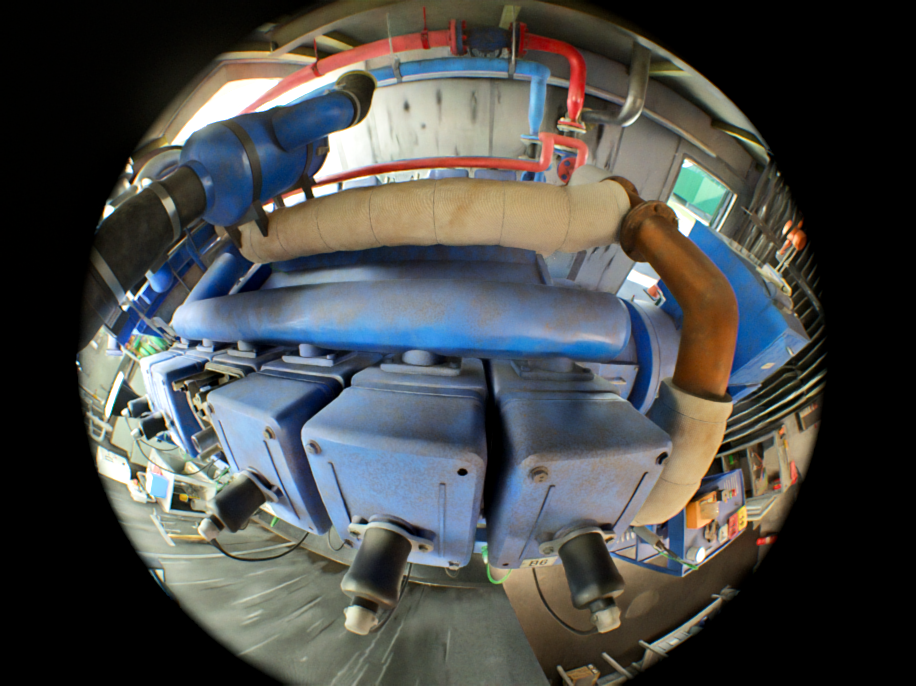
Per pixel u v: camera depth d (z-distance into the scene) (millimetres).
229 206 322
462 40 330
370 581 118
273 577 543
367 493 192
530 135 763
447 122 1096
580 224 409
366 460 181
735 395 569
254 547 726
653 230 310
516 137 1142
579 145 580
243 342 369
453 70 483
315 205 447
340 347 350
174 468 808
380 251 901
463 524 190
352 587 109
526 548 191
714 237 458
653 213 311
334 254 919
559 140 585
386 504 193
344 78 350
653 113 605
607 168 1165
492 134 1147
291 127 303
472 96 912
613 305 280
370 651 291
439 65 453
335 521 214
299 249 520
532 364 349
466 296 296
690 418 221
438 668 251
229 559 463
